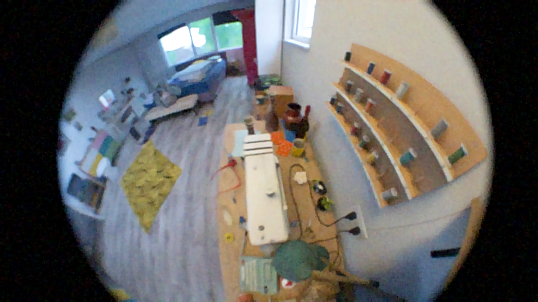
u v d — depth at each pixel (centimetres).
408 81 14.1
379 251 23.8
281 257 21.5
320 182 58.9
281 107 96.2
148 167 142.0
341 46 33.0
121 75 132.3
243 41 185.2
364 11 14.7
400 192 20.4
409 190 15.0
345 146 47.4
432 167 11.8
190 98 192.8
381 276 18.1
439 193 9.6
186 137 182.1
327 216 53.9
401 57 13.5
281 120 93.5
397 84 17.5
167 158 154.3
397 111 19.9
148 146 168.7
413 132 16.3
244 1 163.4
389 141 21.7
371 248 27.9
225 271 36.8
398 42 12.0
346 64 28.3
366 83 27.8
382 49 17.7
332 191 61.4
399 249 16.5
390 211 23.7
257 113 110.8
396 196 21.6
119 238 59.7
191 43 233.7
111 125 128.2
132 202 101.8
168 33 167.8
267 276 33.9
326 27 35.6
